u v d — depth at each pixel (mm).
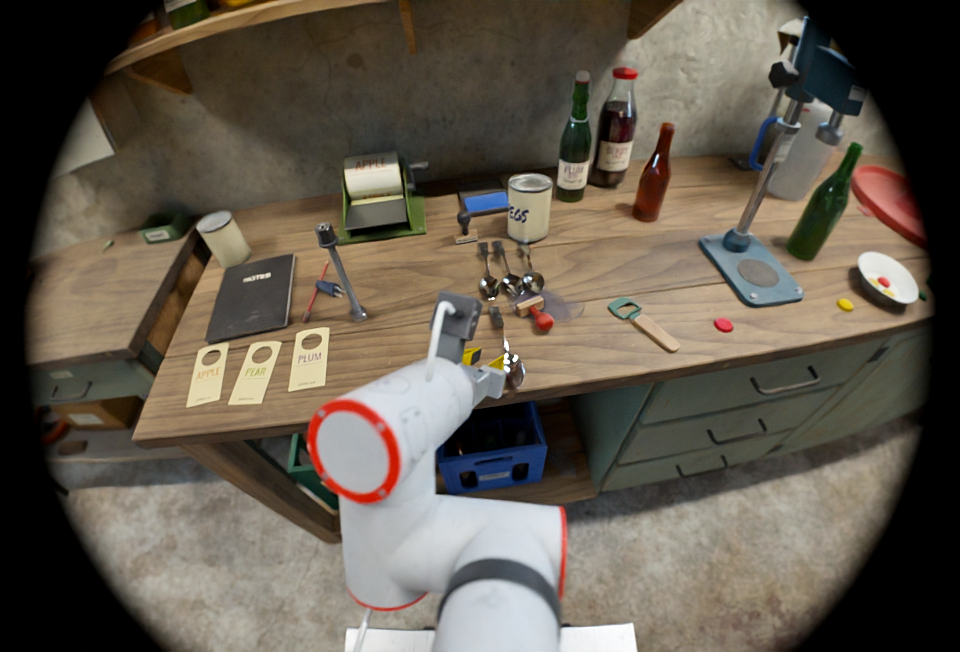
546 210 768
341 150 924
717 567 1099
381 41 760
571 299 699
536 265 764
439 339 391
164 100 761
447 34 768
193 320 720
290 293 748
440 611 244
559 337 644
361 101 846
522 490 1189
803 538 1117
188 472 1388
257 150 889
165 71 655
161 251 884
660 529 1191
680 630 1000
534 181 768
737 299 678
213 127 829
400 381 316
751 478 1267
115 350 685
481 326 669
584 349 626
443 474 1043
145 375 774
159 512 1284
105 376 748
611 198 905
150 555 1180
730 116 969
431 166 988
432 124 909
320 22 715
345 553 311
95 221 933
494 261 779
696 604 1040
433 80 835
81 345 695
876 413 1079
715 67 868
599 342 633
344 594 1117
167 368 645
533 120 932
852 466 1246
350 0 521
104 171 841
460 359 405
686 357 604
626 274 734
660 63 855
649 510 1233
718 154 1037
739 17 777
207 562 1175
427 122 904
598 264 757
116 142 700
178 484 1356
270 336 681
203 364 647
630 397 829
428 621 1064
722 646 955
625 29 793
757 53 843
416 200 932
